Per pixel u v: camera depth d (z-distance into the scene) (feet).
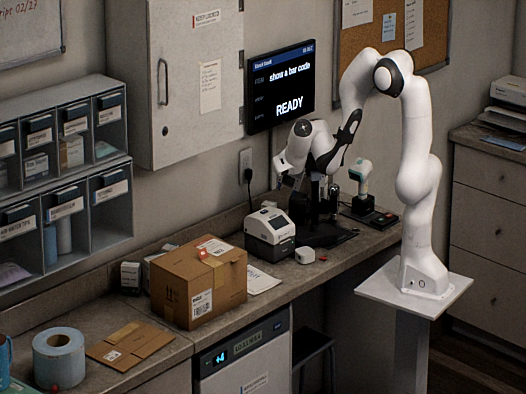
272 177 15.485
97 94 12.934
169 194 14.146
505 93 18.819
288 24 15.214
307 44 15.224
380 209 15.839
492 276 18.717
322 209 15.684
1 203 11.560
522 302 18.387
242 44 13.436
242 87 13.580
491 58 19.299
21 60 12.037
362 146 17.003
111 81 12.599
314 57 15.387
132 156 12.964
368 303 16.367
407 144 13.110
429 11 17.562
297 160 13.838
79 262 13.252
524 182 17.910
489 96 19.489
